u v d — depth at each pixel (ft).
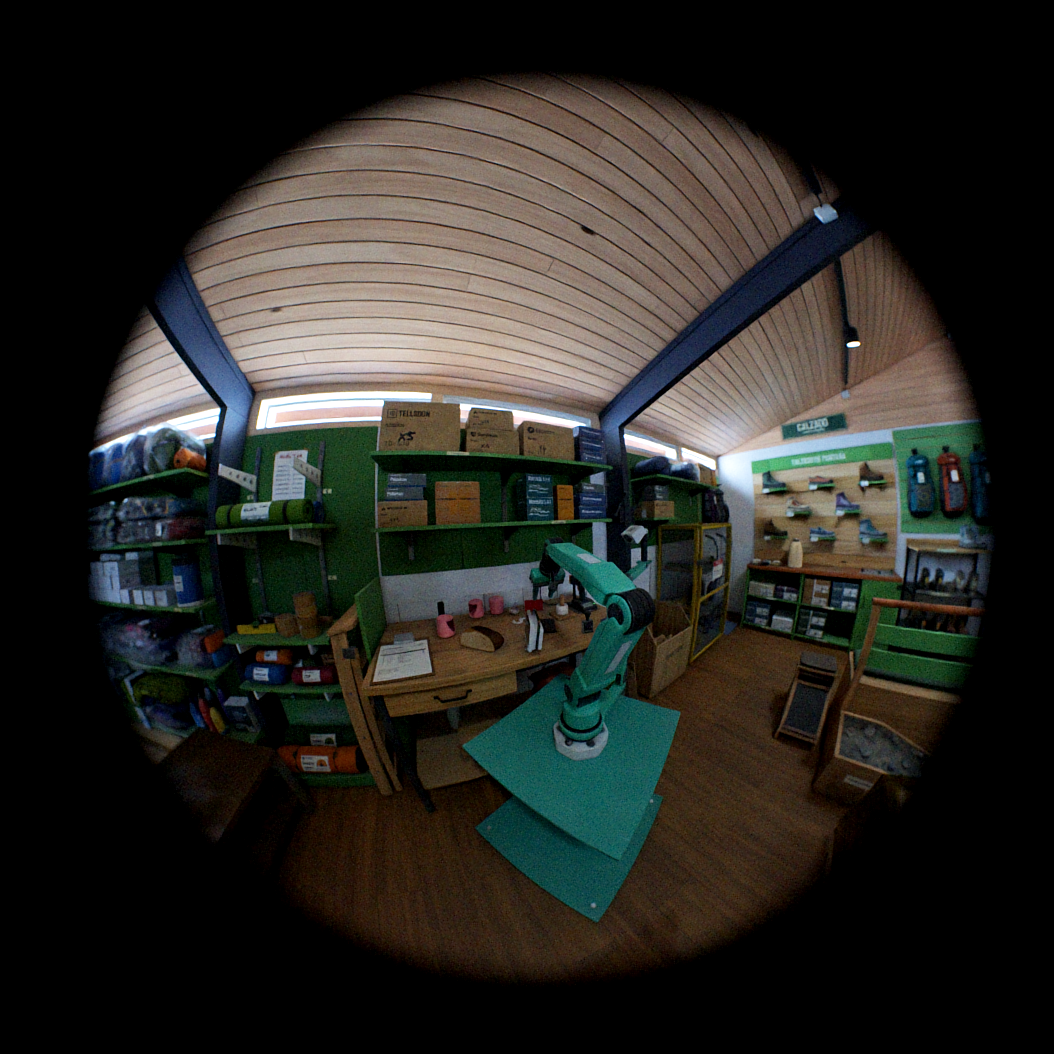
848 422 3.515
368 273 1.488
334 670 2.404
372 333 2.338
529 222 1.393
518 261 1.888
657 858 1.138
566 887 0.947
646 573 6.350
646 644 4.774
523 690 4.662
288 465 2.596
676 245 1.537
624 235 1.532
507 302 2.476
